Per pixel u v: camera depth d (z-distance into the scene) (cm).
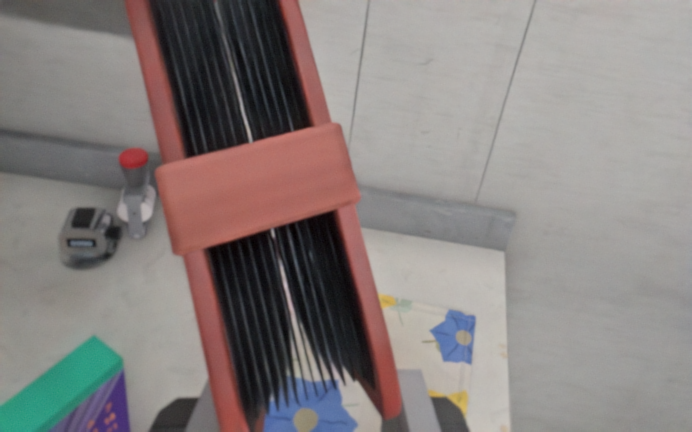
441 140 81.3
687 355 102.0
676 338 100.0
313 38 74.0
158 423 11.8
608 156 81.3
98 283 75.9
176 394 67.9
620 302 96.2
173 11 12.7
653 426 113.0
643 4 69.6
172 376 69.2
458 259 87.3
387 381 11.0
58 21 74.5
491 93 77.0
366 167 84.4
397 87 77.1
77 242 75.7
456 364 75.6
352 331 12.1
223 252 12.5
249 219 10.8
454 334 78.5
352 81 77.0
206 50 14.4
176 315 74.5
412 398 12.5
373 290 11.1
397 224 87.7
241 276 13.2
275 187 11.0
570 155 81.6
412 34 73.0
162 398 67.4
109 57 76.8
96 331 71.6
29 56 77.3
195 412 11.4
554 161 82.2
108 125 82.5
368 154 83.1
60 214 82.3
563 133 79.7
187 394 68.1
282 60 12.9
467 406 72.2
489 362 76.6
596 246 90.2
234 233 10.7
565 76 75.1
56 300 73.6
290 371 11.6
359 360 12.1
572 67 74.4
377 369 10.9
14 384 66.6
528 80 75.7
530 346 103.1
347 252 11.2
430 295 82.2
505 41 72.9
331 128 11.4
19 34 75.7
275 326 15.2
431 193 86.3
